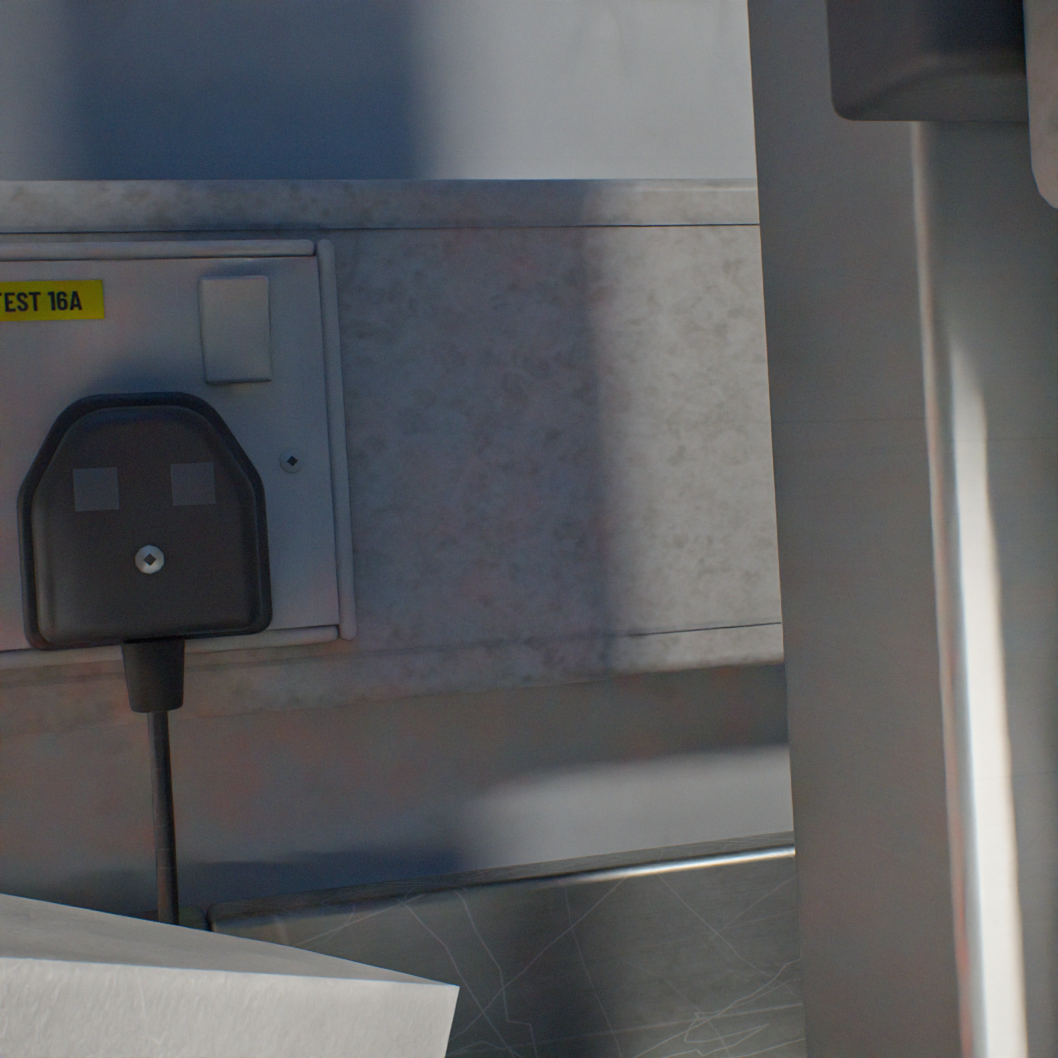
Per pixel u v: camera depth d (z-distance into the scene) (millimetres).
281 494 328
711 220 363
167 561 300
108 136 372
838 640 244
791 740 263
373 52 389
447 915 364
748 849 387
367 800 389
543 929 370
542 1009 370
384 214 344
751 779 417
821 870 255
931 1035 224
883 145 222
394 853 391
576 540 355
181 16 377
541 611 353
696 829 412
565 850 403
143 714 330
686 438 362
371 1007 80
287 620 328
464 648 348
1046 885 217
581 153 404
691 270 363
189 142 377
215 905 363
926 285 214
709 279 364
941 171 213
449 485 347
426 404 346
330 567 331
